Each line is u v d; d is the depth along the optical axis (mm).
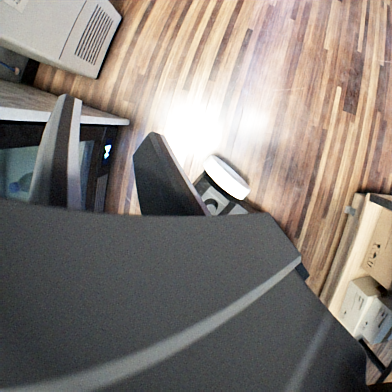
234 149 814
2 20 188
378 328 559
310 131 916
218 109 802
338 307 781
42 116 252
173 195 65
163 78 740
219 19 815
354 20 1032
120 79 685
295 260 59
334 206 941
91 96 644
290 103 894
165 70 743
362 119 1008
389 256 708
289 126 888
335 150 952
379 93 1054
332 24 984
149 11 724
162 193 68
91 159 506
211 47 802
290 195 876
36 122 276
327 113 946
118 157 672
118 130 677
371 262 778
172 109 748
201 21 791
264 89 862
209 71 797
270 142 860
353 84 1001
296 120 898
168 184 68
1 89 244
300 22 928
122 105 686
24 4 229
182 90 762
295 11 924
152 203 69
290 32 910
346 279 796
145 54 719
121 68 687
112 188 655
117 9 678
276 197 857
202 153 776
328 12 981
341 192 955
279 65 886
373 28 1073
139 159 83
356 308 696
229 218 53
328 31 973
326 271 919
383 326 550
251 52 851
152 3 727
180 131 754
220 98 806
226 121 810
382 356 1088
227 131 809
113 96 675
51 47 362
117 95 680
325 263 918
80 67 518
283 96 885
